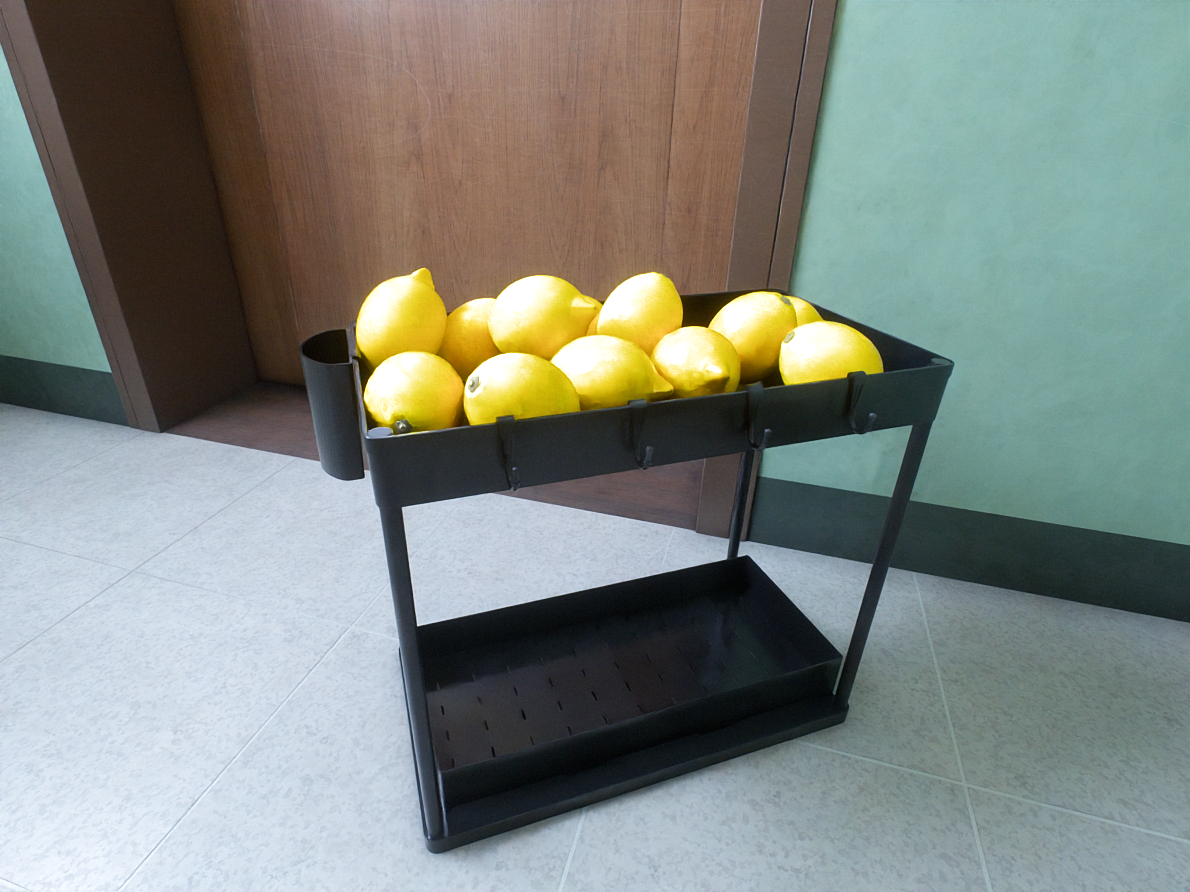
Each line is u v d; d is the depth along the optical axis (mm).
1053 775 558
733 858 491
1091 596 750
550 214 973
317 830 504
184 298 1095
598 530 867
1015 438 698
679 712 553
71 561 788
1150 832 515
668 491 953
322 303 1165
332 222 1087
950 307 660
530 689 615
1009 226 615
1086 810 530
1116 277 608
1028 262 623
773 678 576
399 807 521
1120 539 712
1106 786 550
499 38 886
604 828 509
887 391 429
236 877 472
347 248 1100
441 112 953
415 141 984
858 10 576
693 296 589
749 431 399
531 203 974
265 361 1264
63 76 865
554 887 470
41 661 648
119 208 964
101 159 929
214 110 1059
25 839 493
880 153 619
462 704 598
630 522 885
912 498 761
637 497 936
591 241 973
